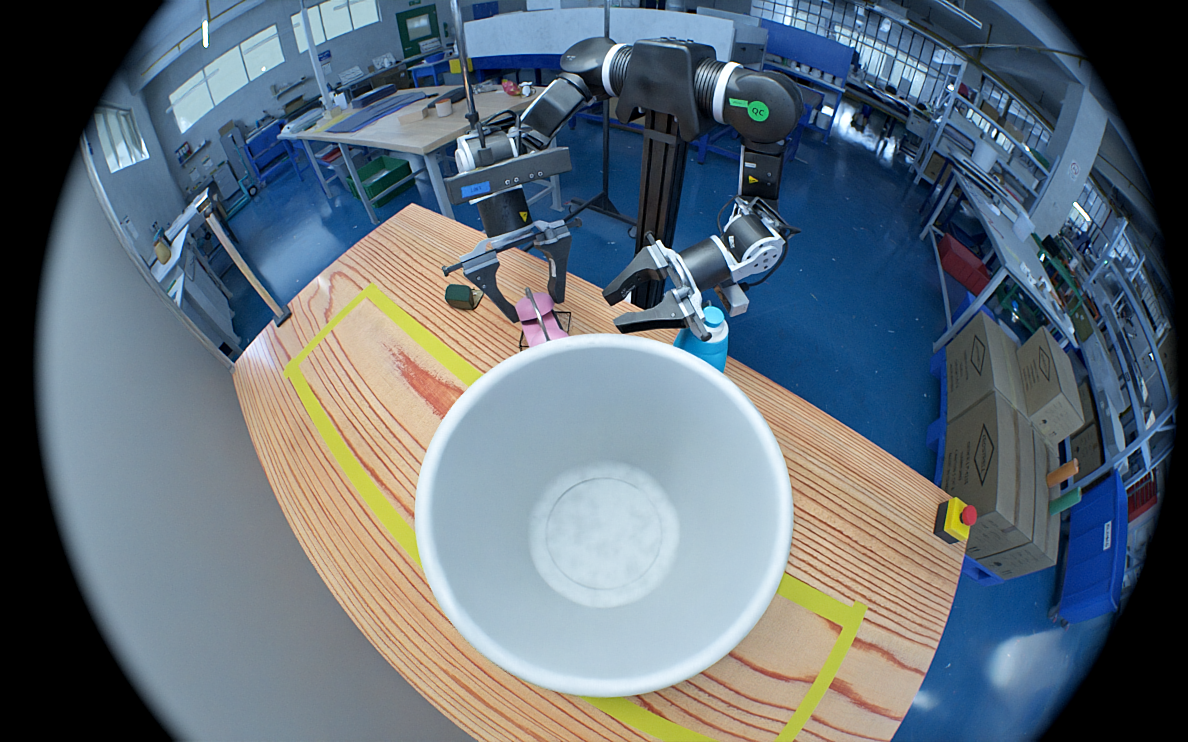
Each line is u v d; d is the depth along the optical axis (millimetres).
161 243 831
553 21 2087
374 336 667
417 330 674
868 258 2049
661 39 364
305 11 1080
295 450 514
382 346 652
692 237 2031
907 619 348
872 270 1975
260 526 340
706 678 350
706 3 7242
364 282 764
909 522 448
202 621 102
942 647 702
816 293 1807
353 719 173
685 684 347
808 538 457
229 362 595
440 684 330
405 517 472
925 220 2426
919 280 1976
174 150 1908
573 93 463
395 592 403
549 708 326
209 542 198
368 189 2174
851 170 2995
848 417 1381
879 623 357
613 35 2007
